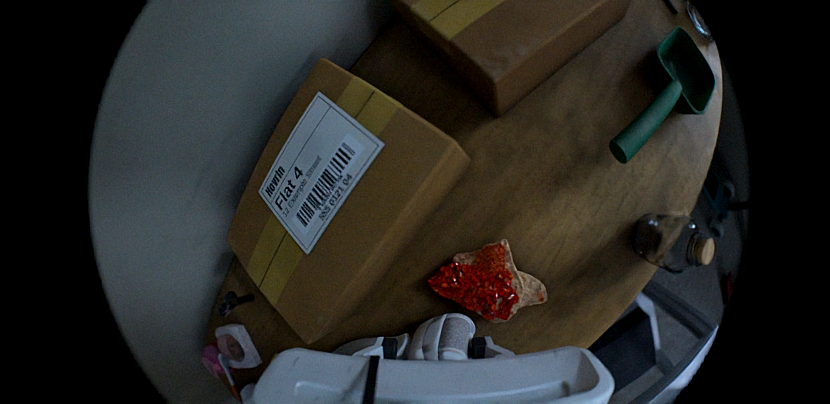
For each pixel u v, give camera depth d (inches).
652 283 24.24
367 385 4.41
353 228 6.88
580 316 7.59
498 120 8.78
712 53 4.90
